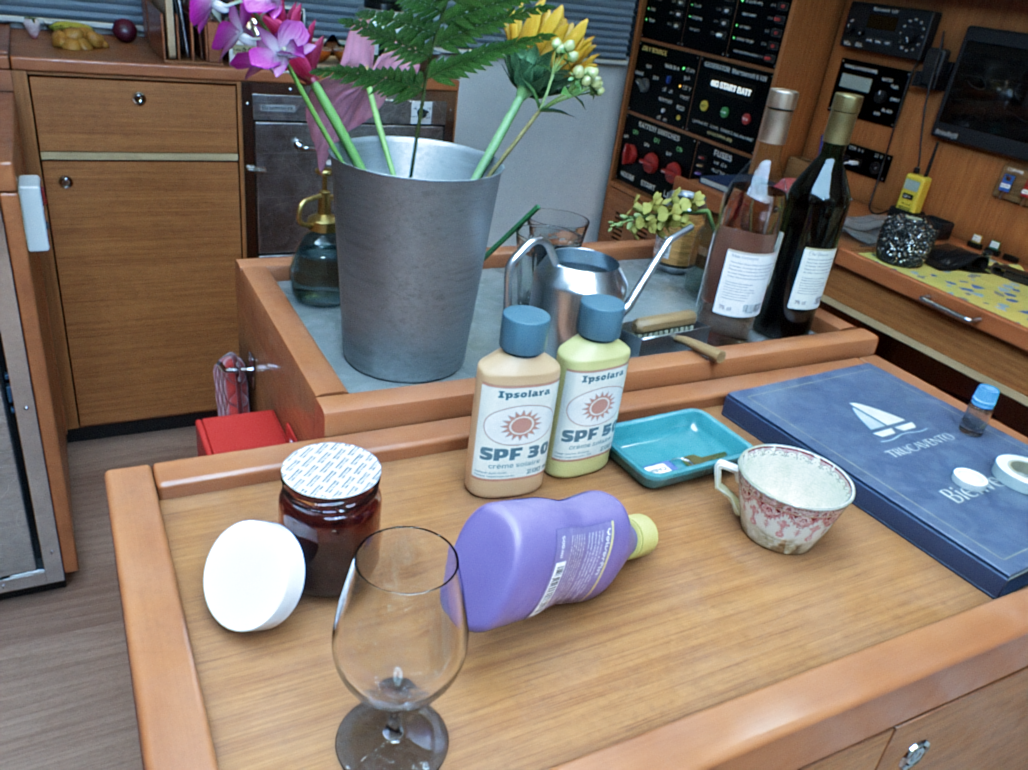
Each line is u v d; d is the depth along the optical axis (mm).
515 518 492
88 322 2109
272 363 904
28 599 1750
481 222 783
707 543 686
